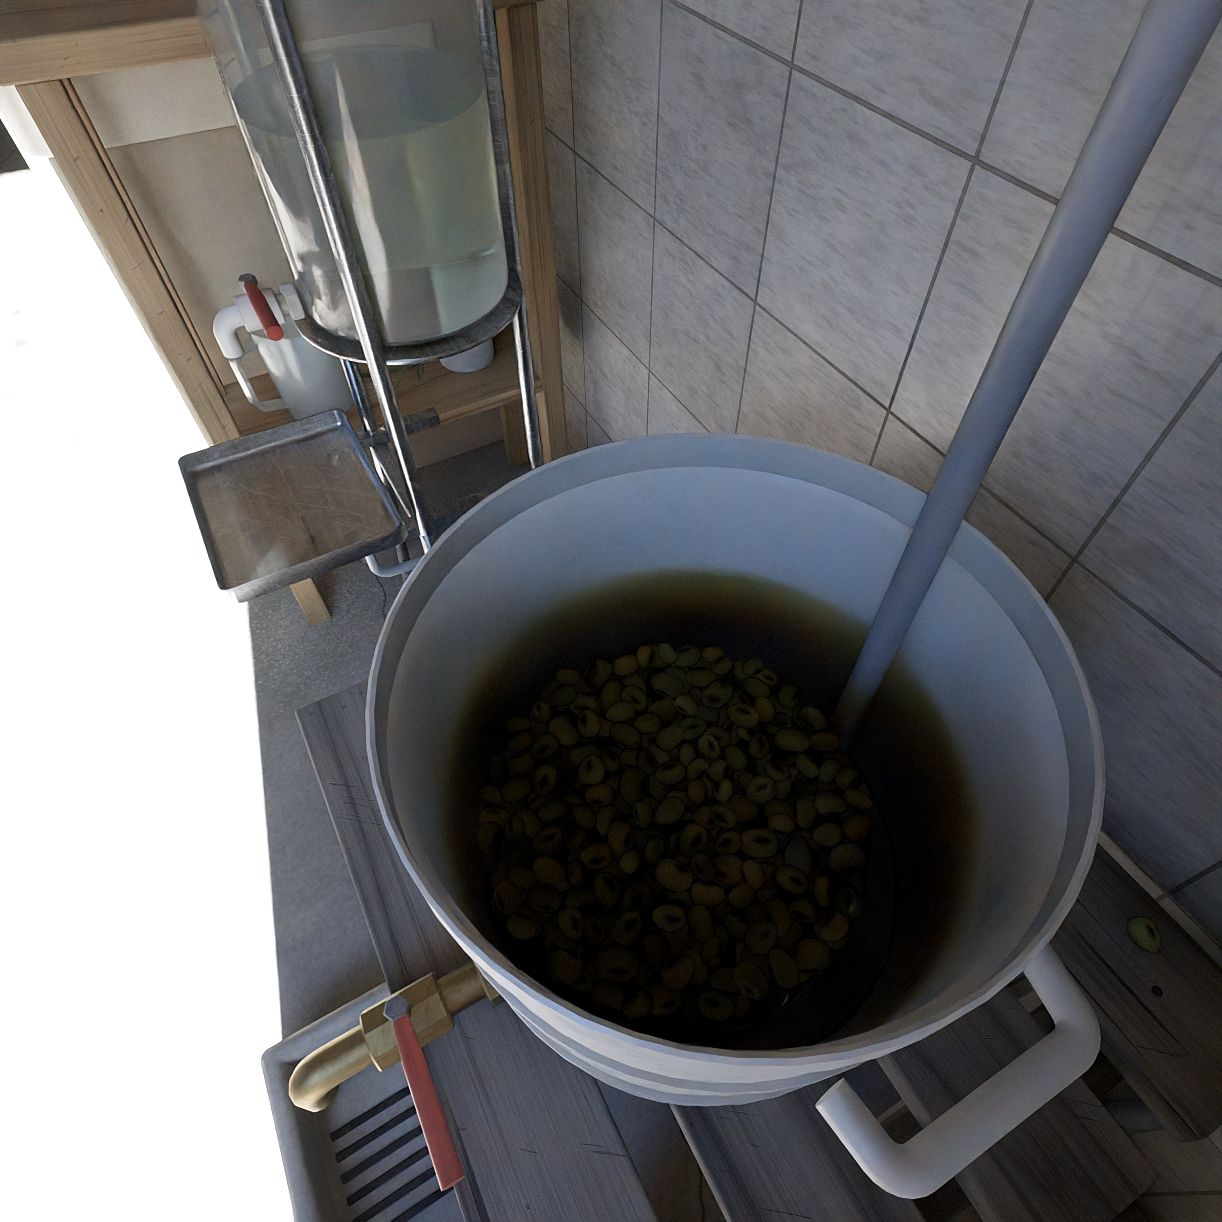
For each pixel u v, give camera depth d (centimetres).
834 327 69.9
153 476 151.5
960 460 34.7
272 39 52.9
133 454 155.4
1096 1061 56.1
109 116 93.3
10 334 180.5
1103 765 33.9
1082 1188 49.4
